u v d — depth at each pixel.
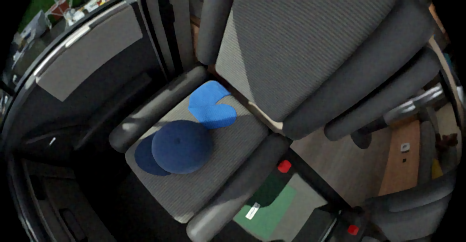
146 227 0.624
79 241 0.238
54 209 0.234
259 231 0.693
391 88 0.182
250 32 0.340
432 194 0.147
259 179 0.423
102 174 0.631
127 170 0.677
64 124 0.369
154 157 0.375
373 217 0.356
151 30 0.451
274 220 0.724
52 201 0.245
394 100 0.183
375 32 0.165
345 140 0.810
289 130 0.416
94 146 0.589
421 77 0.123
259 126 0.508
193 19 0.585
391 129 0.937
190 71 0.522
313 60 0.282
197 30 0.627
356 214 0.437
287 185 0.806
